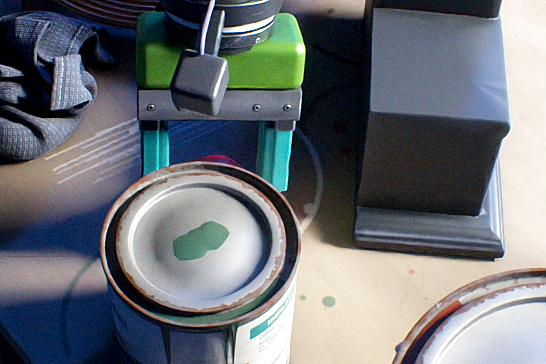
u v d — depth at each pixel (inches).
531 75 30.82
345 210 27.21
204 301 19.57
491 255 26.10
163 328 19.52
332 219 27.00
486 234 25.89
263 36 21.35
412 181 25.28
